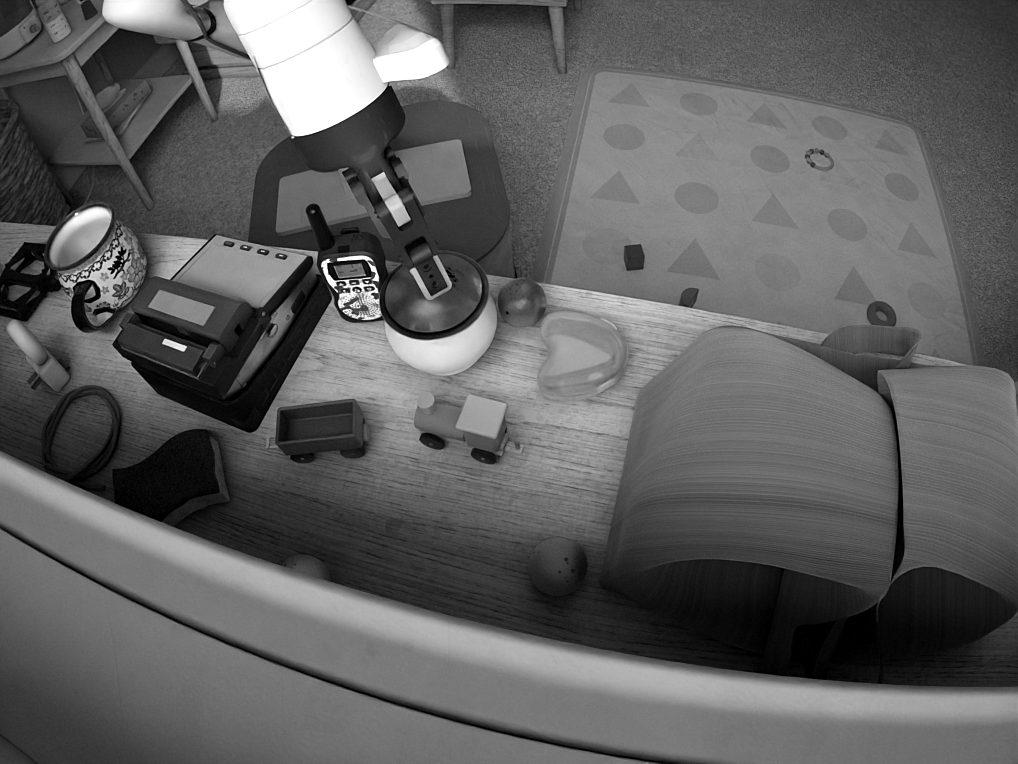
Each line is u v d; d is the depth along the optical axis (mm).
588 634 465
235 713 193
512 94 1766
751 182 1517
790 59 1807
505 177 1589
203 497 525
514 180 1581
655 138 1617
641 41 1878
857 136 1595
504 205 1127
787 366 410
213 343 508
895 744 170
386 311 539
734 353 427
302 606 217
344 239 550
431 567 502
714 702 189
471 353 550
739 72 1772
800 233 1424
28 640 207
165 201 1689
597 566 491
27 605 215
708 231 1444
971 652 409
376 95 397
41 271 723
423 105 1298
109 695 196
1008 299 1294
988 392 379
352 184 442
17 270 719
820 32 1898
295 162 1244
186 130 1860
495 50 1896
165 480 528
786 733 179
